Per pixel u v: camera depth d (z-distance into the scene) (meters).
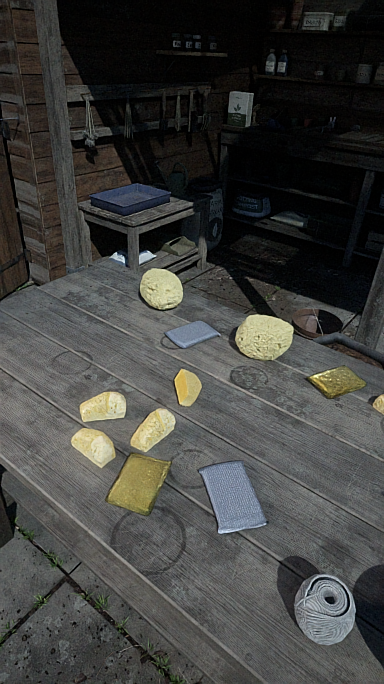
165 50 2.827
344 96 3.562
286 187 3.724
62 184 2.593
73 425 0.870
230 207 4.374
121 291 1.352
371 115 3.472
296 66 3.685
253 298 3.015
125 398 0.943
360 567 0.655
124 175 3.075
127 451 0.820
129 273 1.462
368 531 0.705
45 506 1.322
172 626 1.065
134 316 1.231
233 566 0.647
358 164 3.141
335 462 0.823
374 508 0.742
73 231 2.769
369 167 3.105
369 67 3.256
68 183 2.602
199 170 3.743
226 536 0.686
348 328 2.740
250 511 0.708
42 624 1.270
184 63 3.128
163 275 1.253
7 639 1.235
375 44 3.285
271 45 3.734
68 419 0.883
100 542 0.671
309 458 0.828
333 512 0.732
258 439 0.862
